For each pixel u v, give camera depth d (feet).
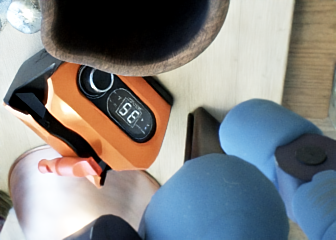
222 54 1.594
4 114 2.043
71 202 1.968
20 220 2.151
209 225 0.243
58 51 0.974
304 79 2.738
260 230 0.241
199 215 0.246
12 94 1.633
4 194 2.398
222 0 0.844
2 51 1.824
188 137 1.680
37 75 1.582
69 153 1.643
